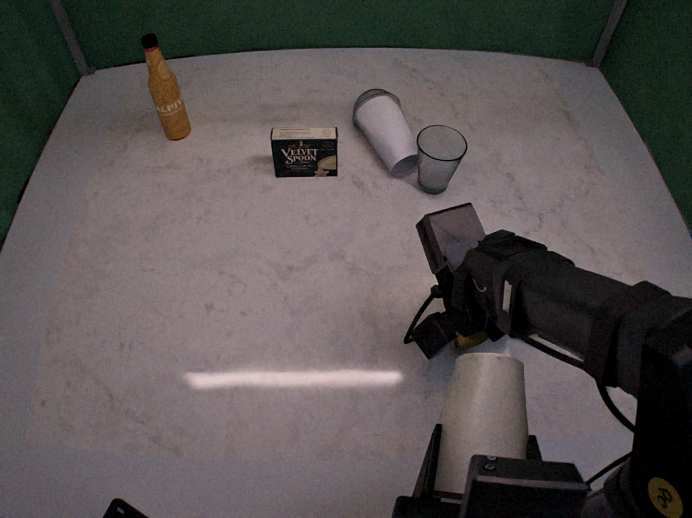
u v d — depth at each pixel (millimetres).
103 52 953
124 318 643
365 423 575
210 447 551
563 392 597
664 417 189
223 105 896
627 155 859
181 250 708
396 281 688
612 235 745
